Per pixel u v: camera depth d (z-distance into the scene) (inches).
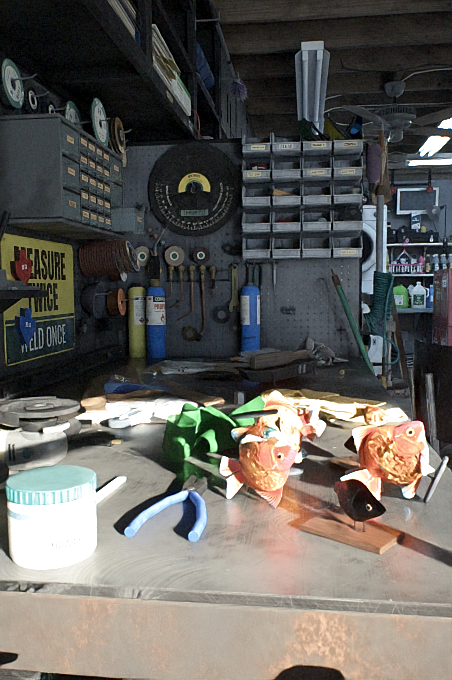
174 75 73.23
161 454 38.48
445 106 189.58
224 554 24.00
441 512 28.25
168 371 74.10
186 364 76.80
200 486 30.79
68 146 61.67
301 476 33.78
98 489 31.88
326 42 131.69
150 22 66.36
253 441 28.57
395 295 273.06
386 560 23.36
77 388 64.16
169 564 23.17
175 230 92.04
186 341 93.98
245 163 89.05
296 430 33.95
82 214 64.59
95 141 66.10
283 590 21.11
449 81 158.99
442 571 22.42
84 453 38.86
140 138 94.63
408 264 264.60
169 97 75.81
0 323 58.41
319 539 25.35
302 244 85.73
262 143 85.04
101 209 69.22
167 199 91.67
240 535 25.82
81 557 23.45
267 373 63.45
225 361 86.49
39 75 66.05
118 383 58.72
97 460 37.25
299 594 20.83
